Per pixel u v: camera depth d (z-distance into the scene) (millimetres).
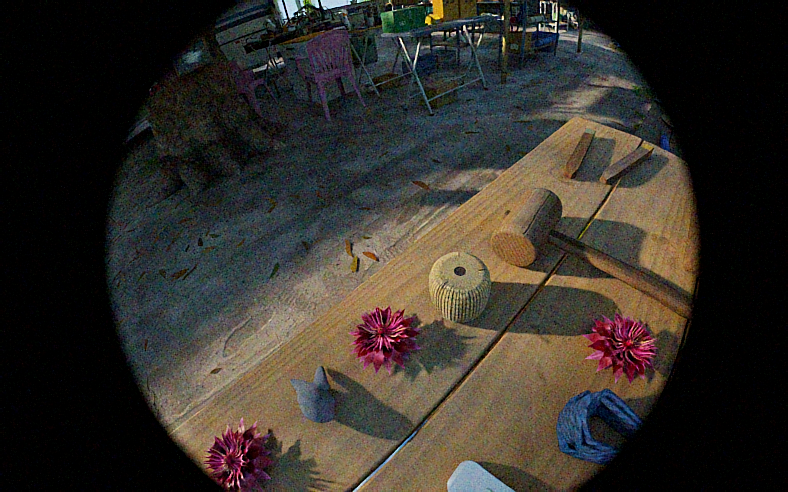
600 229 404
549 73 3158
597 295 331
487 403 269
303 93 3504
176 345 1178
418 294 372
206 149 2106
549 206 362
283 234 1630
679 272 327
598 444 193
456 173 1815
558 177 507
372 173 1965
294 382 288
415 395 285
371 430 266
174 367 1096
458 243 426
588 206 442
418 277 392
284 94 4077
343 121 2772
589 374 269
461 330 328
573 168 485
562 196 468
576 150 524
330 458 251
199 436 271
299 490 231
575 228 413
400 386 294
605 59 3679
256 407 294
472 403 271
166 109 1821
